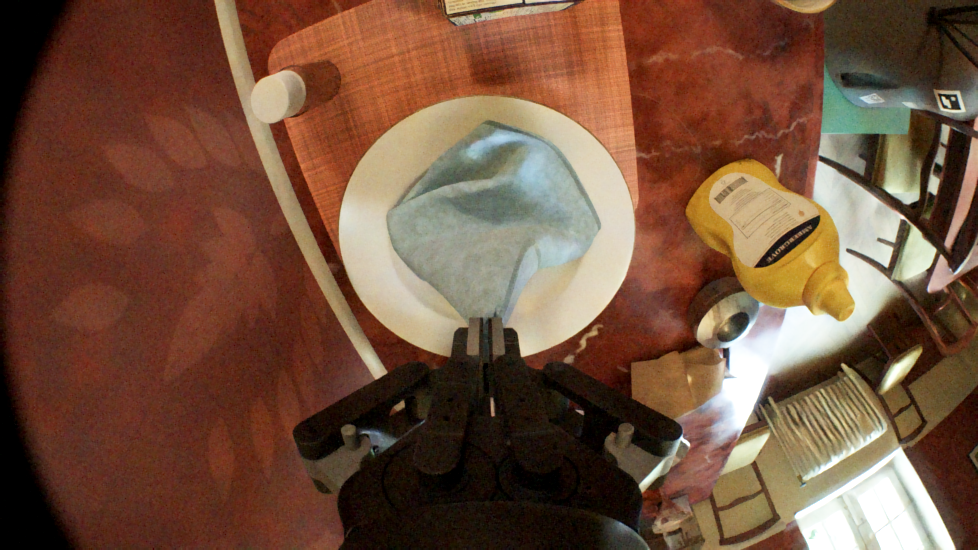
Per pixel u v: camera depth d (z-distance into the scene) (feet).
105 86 0.320
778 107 1.000
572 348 1.462
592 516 0.196
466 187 0.959
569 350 1.466
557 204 1.074
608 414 0.393
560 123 0.916
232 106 0.767
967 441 4.722
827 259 0.696
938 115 2.029
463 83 0.894
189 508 0.407
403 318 1.203
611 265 1.177
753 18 0.837
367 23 0.765
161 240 0.513
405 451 0.320
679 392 1.417
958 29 0.443
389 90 0.875
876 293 6.638
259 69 0.769
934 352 6.815
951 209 2.419
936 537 3.691
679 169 1.100
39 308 0.197
